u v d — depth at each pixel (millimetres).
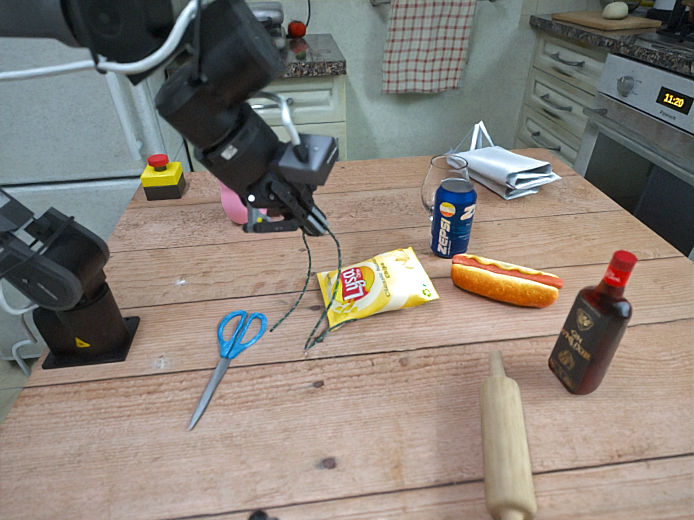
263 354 561
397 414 485
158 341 583
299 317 615
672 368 528
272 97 399
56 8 332
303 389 515
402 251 658
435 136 1910
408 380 522
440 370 533
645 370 526
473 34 1686
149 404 503
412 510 403
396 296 592
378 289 601
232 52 348
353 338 580
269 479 430
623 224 792
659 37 1223
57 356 559
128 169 1139
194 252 751
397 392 509
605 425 468
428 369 535
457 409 489
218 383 522
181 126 387
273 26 1302
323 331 591
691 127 1031
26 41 948
